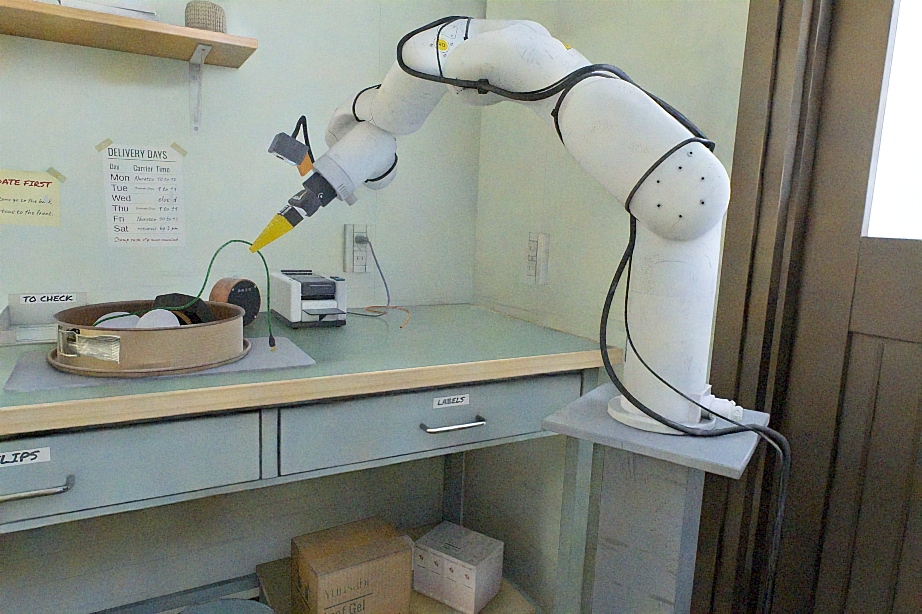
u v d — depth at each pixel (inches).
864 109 33.69
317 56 55.40
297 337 45.43
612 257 48.23
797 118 35.53
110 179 48.85
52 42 45.77
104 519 52.45
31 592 50.55
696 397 27.16
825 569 37.02
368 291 61.27
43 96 45.99
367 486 64.53
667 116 23.72
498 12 61.07
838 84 34.84
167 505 54.84
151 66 49.14
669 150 23.22
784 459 26.59
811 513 37.10
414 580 55.00
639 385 27.90
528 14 56.73
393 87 34.44
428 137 61.97
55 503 30.32
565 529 49.03
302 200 36.37
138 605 52.53
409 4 58.90
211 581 57.84
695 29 40.65
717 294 39.89
